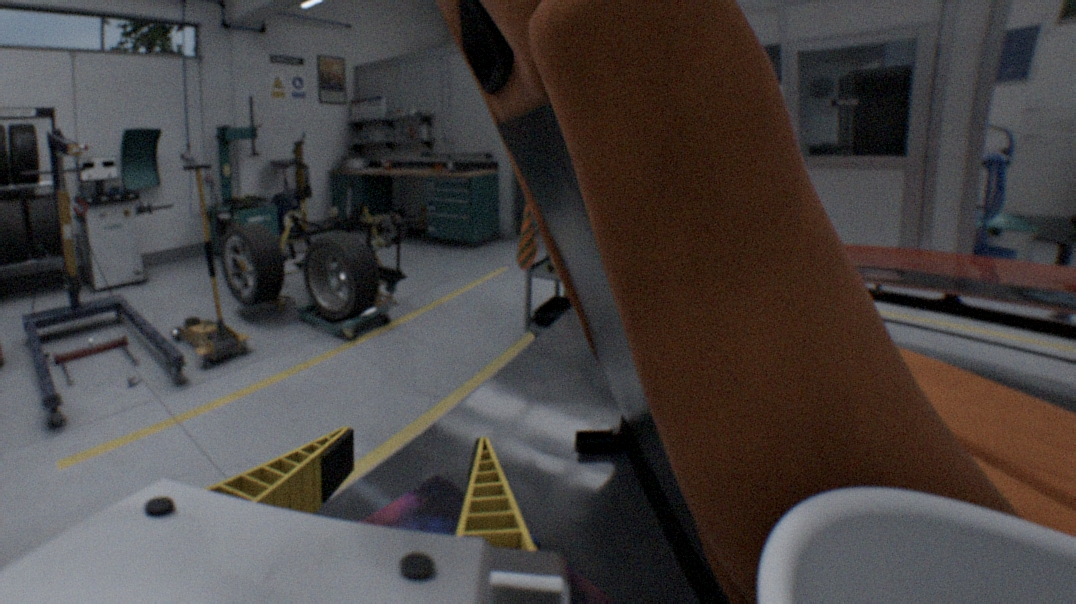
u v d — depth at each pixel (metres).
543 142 0.300
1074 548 0.157
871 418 0.205
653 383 0.251
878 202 2.853
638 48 0.189
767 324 0.211
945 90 2.593
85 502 1.348
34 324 2.540
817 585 0.152
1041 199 3.766
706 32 0.182
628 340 0.265
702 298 0.218
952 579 0.162
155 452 1.668
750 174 0.195
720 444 0.229
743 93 0.186
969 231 2.577
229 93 5.520
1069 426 0.394
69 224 2.696
